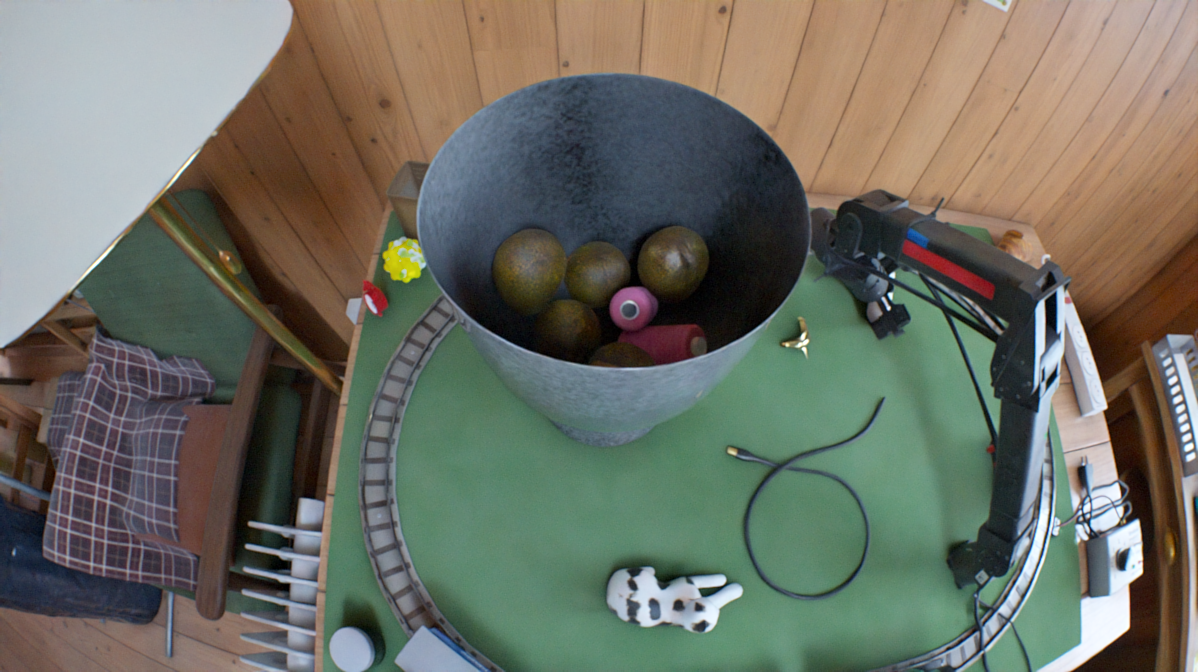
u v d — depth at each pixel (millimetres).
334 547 566
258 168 735
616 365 444
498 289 480
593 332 482
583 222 551
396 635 518
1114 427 1066
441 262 378
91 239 163
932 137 650
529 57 594
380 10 507
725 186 439
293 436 1033
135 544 804
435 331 694
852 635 494
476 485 602
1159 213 617
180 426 856
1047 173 650
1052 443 564
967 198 764
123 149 161
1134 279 895
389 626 523
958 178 722
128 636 1042
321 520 725
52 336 1492
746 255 448
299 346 573
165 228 334
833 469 592
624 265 513
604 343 557
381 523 577
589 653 509
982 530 435
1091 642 406
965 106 575
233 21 198
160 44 157
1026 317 309
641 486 596
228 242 795
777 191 370
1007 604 471
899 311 595
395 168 773
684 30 549
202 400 979
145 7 140
